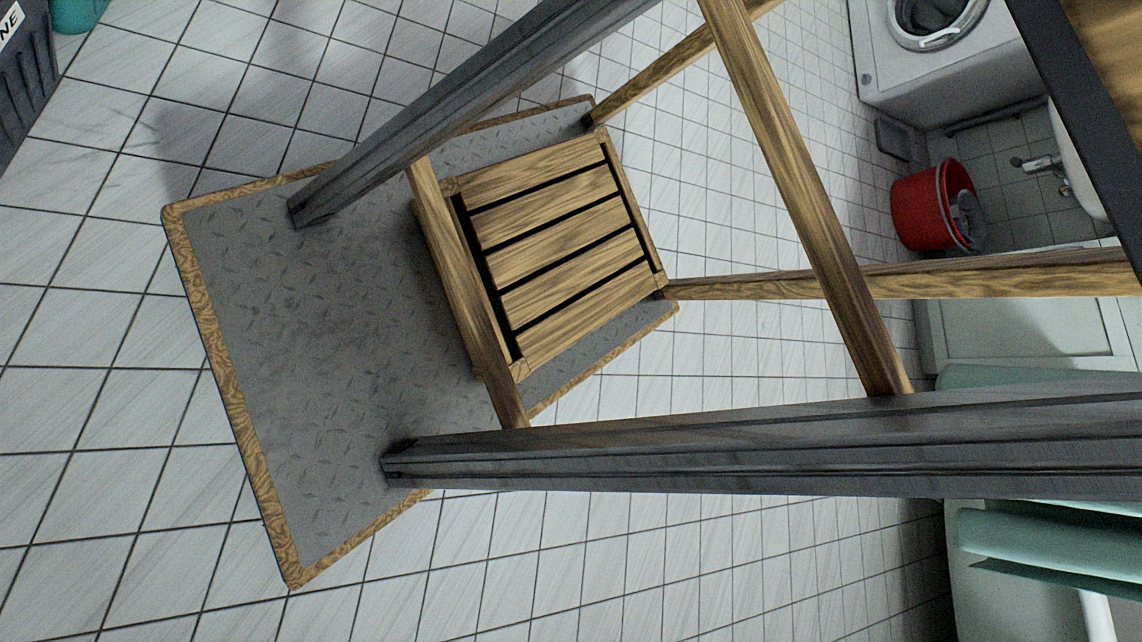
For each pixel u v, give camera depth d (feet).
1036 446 1.112
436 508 3.287
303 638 2.765
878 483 1.310
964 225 7.488
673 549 4.128
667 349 4.664
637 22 5.724
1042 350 5.884
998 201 7.961
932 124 8.825
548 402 3.368
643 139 5.255
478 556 3.341
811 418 1.500
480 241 2.928
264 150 3.325
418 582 3.122
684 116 5.711
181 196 3.018
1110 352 5.445
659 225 5.041
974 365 5.004
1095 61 0.442
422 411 2.936
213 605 2.614
